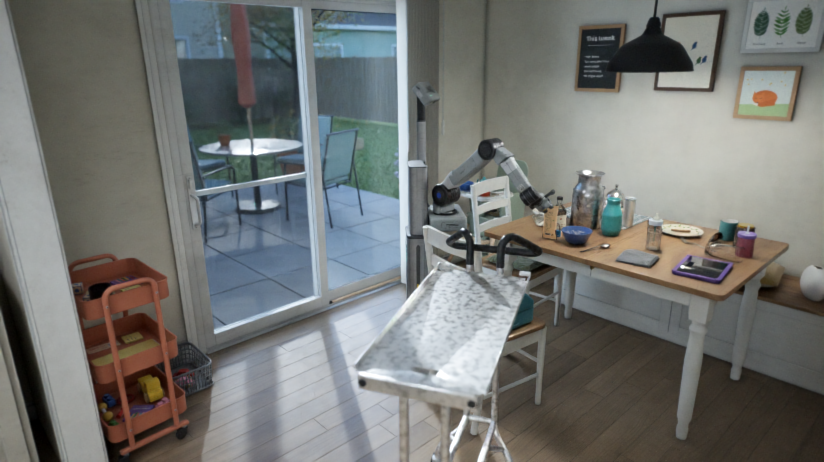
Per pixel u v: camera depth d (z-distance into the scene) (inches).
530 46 159.04
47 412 91.56
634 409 106.50
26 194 73.50
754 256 100.55
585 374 118.23
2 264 92.70
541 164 164.90
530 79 161.38
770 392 111.64
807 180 117.73
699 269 93.06
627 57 98.08
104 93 102.22
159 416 96.44
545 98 159.10
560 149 159.11
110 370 88.69
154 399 101.82
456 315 65.82
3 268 92.94
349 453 95.44
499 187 138.30
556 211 108.89
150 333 104.67
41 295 77.23
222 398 111.39
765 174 123.06
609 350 127.73
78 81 99.06
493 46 168.37
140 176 109.56
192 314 122.96
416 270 116.28
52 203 75.89
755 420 103.21
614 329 137.46
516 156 170.93
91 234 105.82
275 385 115.52
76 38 97.51
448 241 85.06
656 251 103.63
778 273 116.81
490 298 70.35
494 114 173.62
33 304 76.82
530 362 123.02
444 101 163.35
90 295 86.68
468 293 71.91
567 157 158.01
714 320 121.94
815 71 112.84
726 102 125.57
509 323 63.71
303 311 145.42
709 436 98.96
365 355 56.54
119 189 107.45
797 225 120.79
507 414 105.30
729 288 87.01
